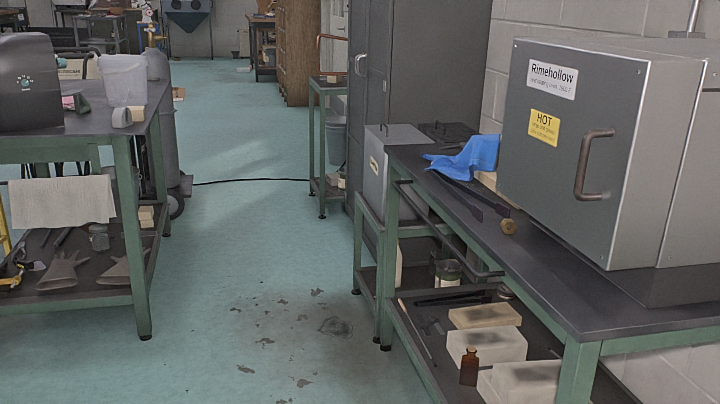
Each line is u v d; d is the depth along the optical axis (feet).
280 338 7.424
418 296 6.980
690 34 4.351
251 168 14.340
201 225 10.858
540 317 3.391
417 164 5.710
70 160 6.472
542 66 3.424
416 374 6.794
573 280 3.469
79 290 7.112
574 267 3.635
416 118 8.076
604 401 5.257
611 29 5.421
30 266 7.485
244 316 7.898
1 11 26.821
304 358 7.035
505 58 7.477
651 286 3.071
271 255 9.715
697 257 3.062
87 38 29.222
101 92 8.325
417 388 6.555
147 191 11.141
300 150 16.038
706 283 3.147
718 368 4.442
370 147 7.289
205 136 17.270
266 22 26.597
